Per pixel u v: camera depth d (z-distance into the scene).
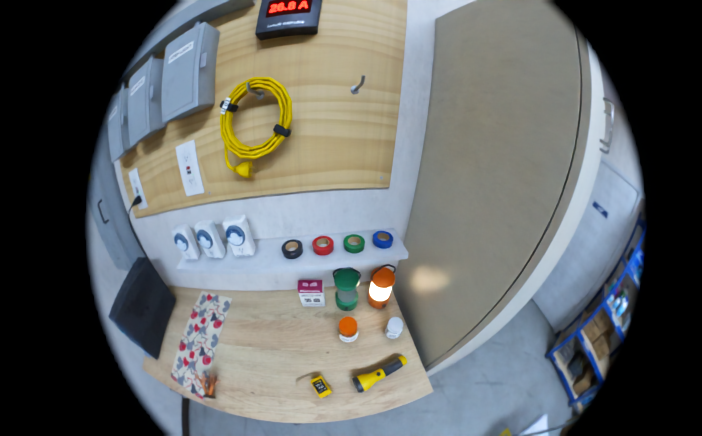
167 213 0.324
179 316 0.372
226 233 0.358
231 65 0.206
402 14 0.226
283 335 0.486
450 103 0.321
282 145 0.363
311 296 0.568
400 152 0.469
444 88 0.325
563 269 1.071
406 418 0.736
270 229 0.491
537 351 0.909
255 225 0.469
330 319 0.571
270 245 0.478
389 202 0.550
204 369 0.271
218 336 0.396
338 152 0.412
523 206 0.196
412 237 0.588
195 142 0.267
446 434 0.564
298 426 0.616
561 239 0.194
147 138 0.161
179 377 0.182
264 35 0.181
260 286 0.607
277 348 0.442
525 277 0.191
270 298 0.597
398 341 0.517
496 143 0.230
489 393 0.761
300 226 0.515
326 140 0.388
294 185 0.426
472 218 0.318
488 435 0.426
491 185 0.260
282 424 0.594
